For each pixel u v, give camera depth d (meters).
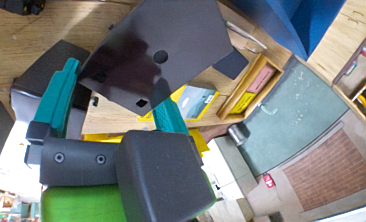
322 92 1.226
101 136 0.561
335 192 0.879
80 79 0.074
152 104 0.124
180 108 0.309
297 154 1.595
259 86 0.392
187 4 0.064
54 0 0.078
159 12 0.063
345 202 0.698
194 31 0.081
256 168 2.334
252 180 2.256
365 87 0.556
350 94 0.826
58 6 0.084
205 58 0.104
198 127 2.148
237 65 0.291
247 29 0.186
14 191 1.621
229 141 2.864
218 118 0.487
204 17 0.074
